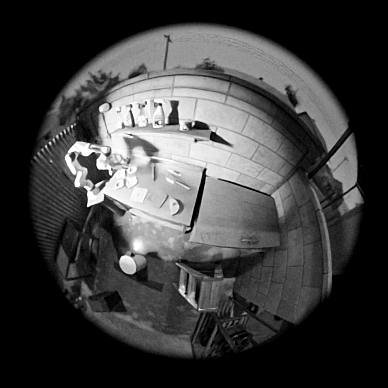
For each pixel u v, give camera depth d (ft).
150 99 1.466
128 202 2.321
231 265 3.977
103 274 2.005
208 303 1.311
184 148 2.810
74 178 2.128
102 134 2.311
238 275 3.429
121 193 2.418
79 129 1.394
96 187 2.359
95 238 2.861
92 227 3.367
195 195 2.822
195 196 2.803
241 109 1.448
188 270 2.525
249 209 2.672
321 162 1.059
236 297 2.647
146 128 1.850
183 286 2.507
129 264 2.270
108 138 2.419
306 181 1.563
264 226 2.397
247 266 3.237
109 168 1.883
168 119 2.020
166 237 4.479
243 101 1.251
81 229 2.652
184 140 2.566
